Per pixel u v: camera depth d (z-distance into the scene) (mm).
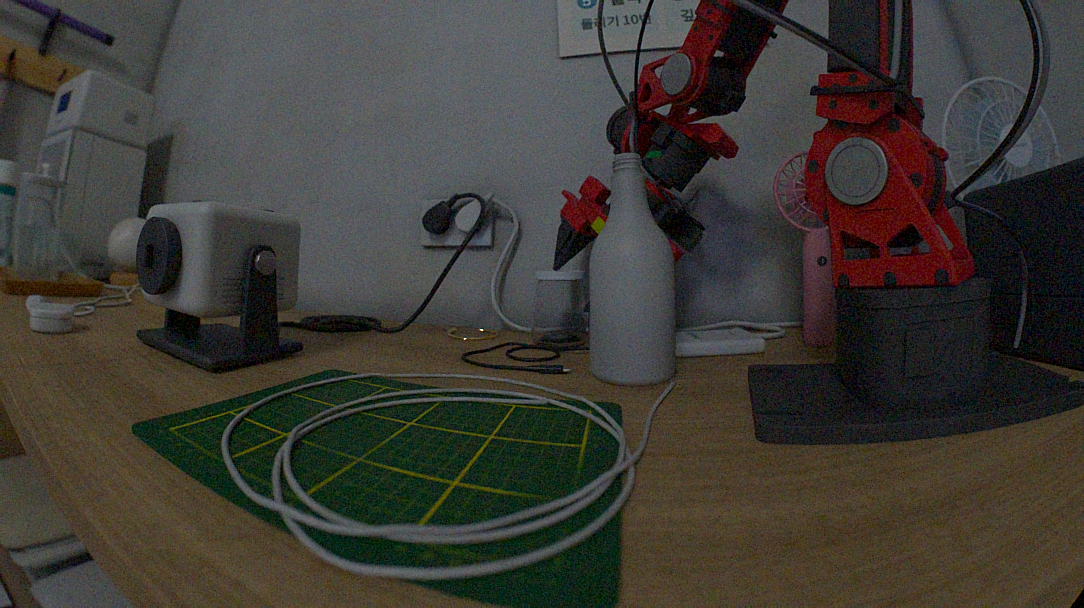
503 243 570
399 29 699
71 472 77
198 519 86
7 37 492
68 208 550
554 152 574
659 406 225
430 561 90
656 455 161
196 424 151
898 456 107
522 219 569
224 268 270
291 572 76
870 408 144
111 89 651
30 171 603
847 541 73
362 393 242
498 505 123
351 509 112
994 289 178
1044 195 129
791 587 63
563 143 572
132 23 887
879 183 167
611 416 210
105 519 65
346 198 661
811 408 164
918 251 185
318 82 735
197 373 232
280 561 79
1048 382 82
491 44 637
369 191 650
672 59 345
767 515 100
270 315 302
